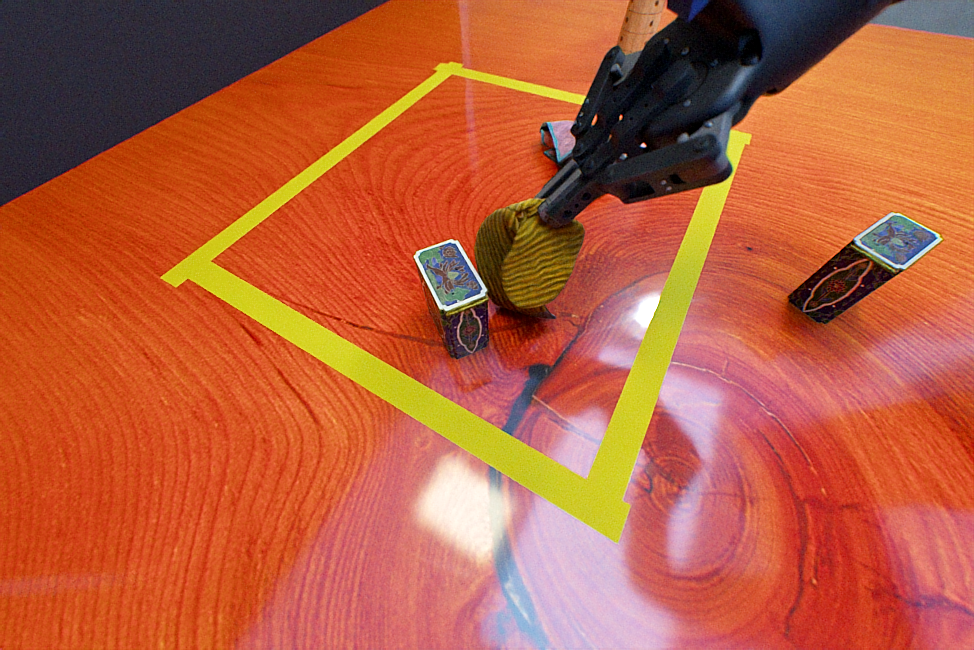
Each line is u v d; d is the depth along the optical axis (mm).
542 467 273
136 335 345
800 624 222
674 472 270
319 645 221
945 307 345
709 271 375
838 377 309
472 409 299
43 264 398
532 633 222
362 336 340
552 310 352
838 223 409
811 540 245
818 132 507
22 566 246
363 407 302
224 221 430
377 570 241
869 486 262
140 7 489
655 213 424
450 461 277
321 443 287
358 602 232
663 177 183
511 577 237
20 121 440
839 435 282
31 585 240
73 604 234
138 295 372
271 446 286
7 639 225
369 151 503
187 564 245
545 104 563
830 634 219
